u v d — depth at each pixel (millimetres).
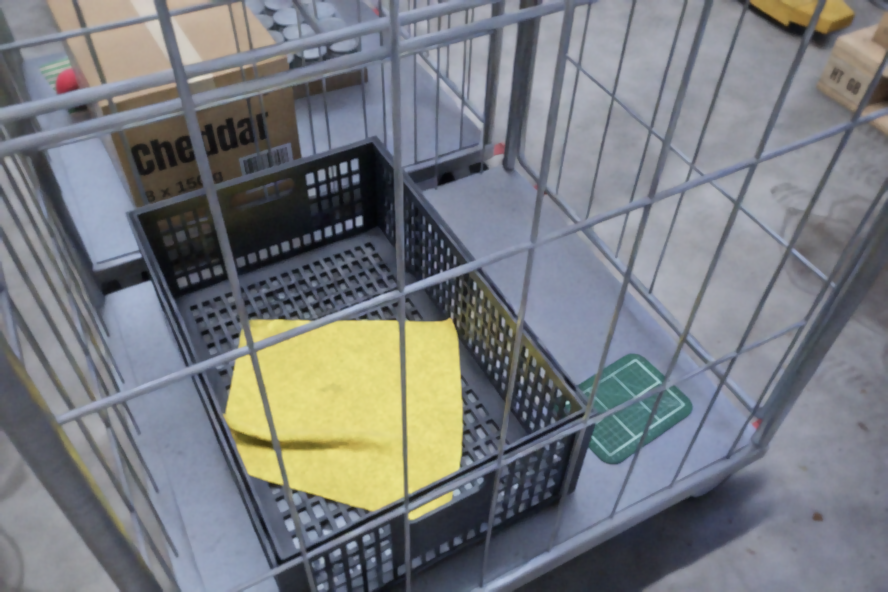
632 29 2245
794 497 1280
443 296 1229
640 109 1988
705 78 2085
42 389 1391
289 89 1332
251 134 1353
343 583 899
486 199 1468
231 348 1210
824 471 1312
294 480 1061
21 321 516
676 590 1174
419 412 1137
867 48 1920
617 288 1329
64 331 1479
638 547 1217
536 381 1028
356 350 1210
